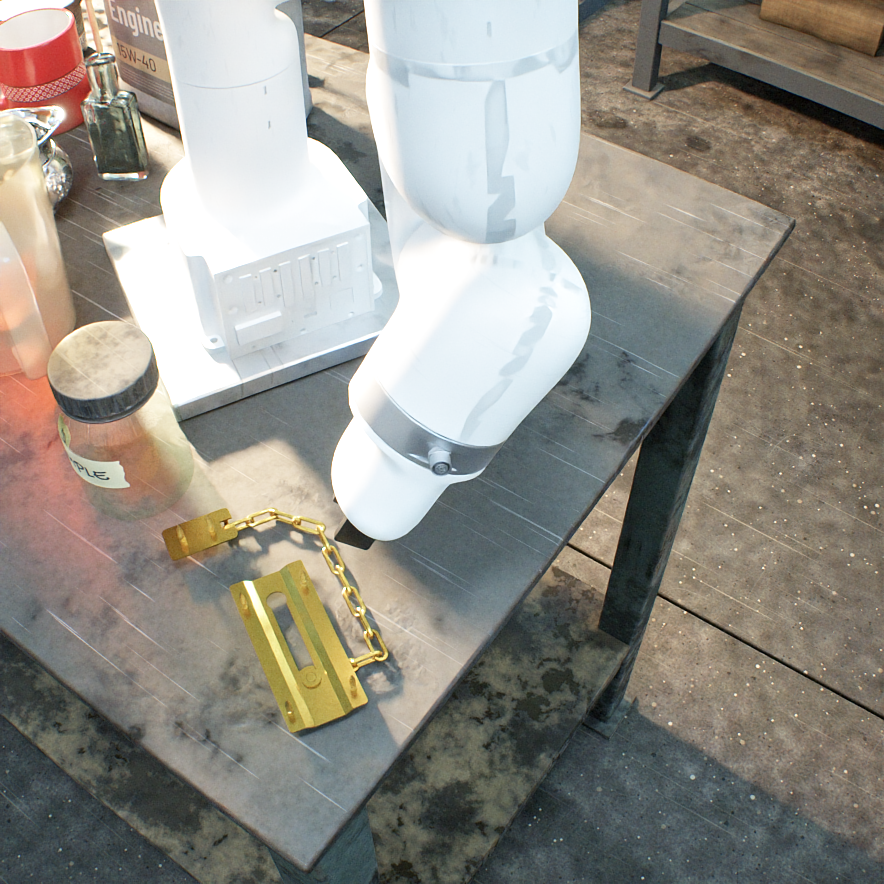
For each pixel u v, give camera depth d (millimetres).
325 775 520
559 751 1180
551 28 347
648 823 1354
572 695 1219
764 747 1419
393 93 368
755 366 1889
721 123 2403
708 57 2302
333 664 549
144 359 558
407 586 592
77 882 1294
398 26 346
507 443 658
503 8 333
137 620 577
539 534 615
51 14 864
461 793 1143
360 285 687
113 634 571
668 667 1505
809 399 1838
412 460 476
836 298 2011
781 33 2298
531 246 442
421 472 480
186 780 518
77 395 542
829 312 1984
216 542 598
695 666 1505
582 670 1240
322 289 674
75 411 549
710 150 2328
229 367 676
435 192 383
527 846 1337
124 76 881
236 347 675
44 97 853
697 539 1648
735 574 1605
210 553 606
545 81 358
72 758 1162
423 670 559
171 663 560
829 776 1387
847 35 2244
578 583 1318
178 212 661
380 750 529
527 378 450
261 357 681
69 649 564
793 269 2064
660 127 2384
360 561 603
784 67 2199
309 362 685
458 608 583
